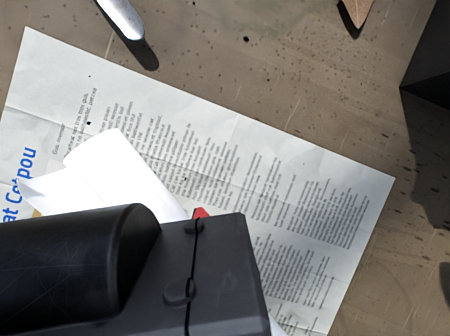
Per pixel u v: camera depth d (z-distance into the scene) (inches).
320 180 6.08
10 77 4.85
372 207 6.41
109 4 4.64
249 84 5.53
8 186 5.09
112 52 5.04
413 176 6.50
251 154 5.73
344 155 6.12
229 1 5.22
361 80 5.90
